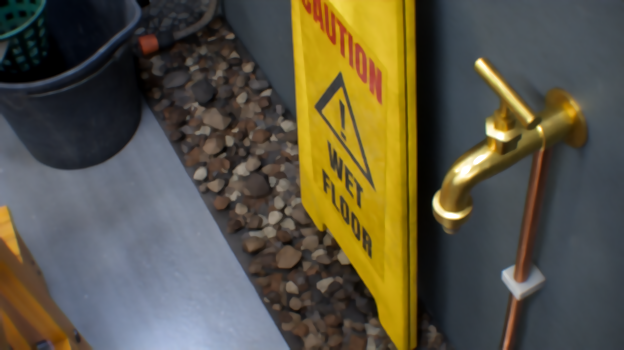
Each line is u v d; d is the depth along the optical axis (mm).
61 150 1585
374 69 965
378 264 1241
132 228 1563
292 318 1418
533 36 778
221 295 1475
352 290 1454
